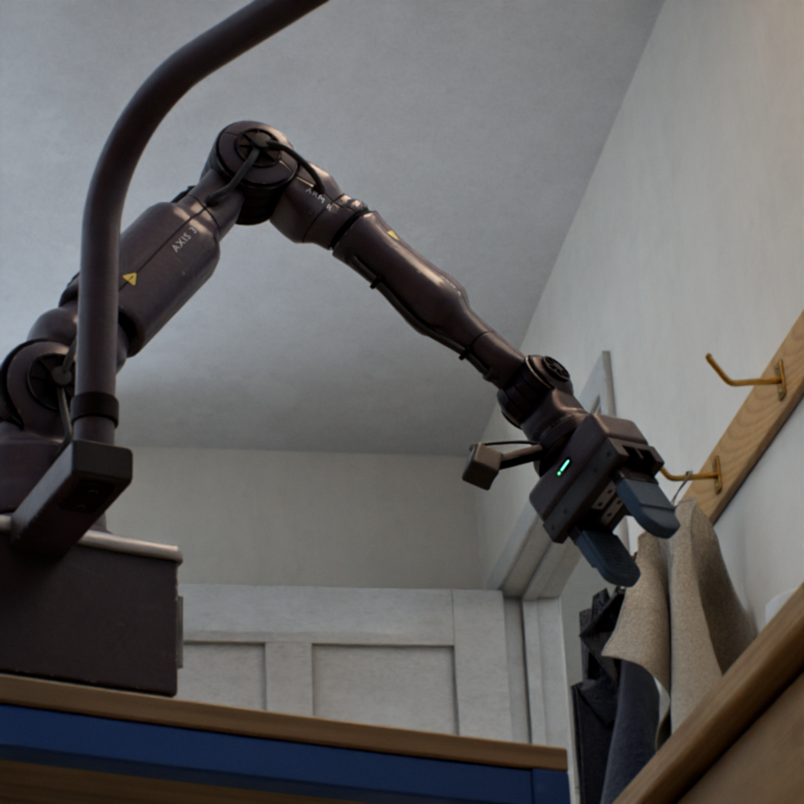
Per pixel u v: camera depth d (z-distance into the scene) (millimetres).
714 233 2795
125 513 4278
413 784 1206
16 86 3190
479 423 4323
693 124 2905
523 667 4073
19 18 3036
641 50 3177
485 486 1552
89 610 1341
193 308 3842
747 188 2657
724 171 2756
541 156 3435
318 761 1183
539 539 3881
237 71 3185
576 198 3556
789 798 1106
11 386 1459
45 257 3654
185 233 1594
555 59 3191
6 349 3950
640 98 3193
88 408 1263
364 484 4396
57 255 3650
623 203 3280
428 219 3598
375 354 4033
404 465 4432
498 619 4064
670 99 3025
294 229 1674
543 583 4049
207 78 3198
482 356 1655
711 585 2620
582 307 3532
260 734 1172
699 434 2836
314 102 3269
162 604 1369
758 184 2612
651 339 3094
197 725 1154
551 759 1260
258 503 4337
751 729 1175
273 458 4391
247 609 3992
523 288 3827
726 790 1216
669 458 2979
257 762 1163
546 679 4069
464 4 3058
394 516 4372
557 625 4127
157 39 3101
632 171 3230
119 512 4277
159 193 3486
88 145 3347
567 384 1650
